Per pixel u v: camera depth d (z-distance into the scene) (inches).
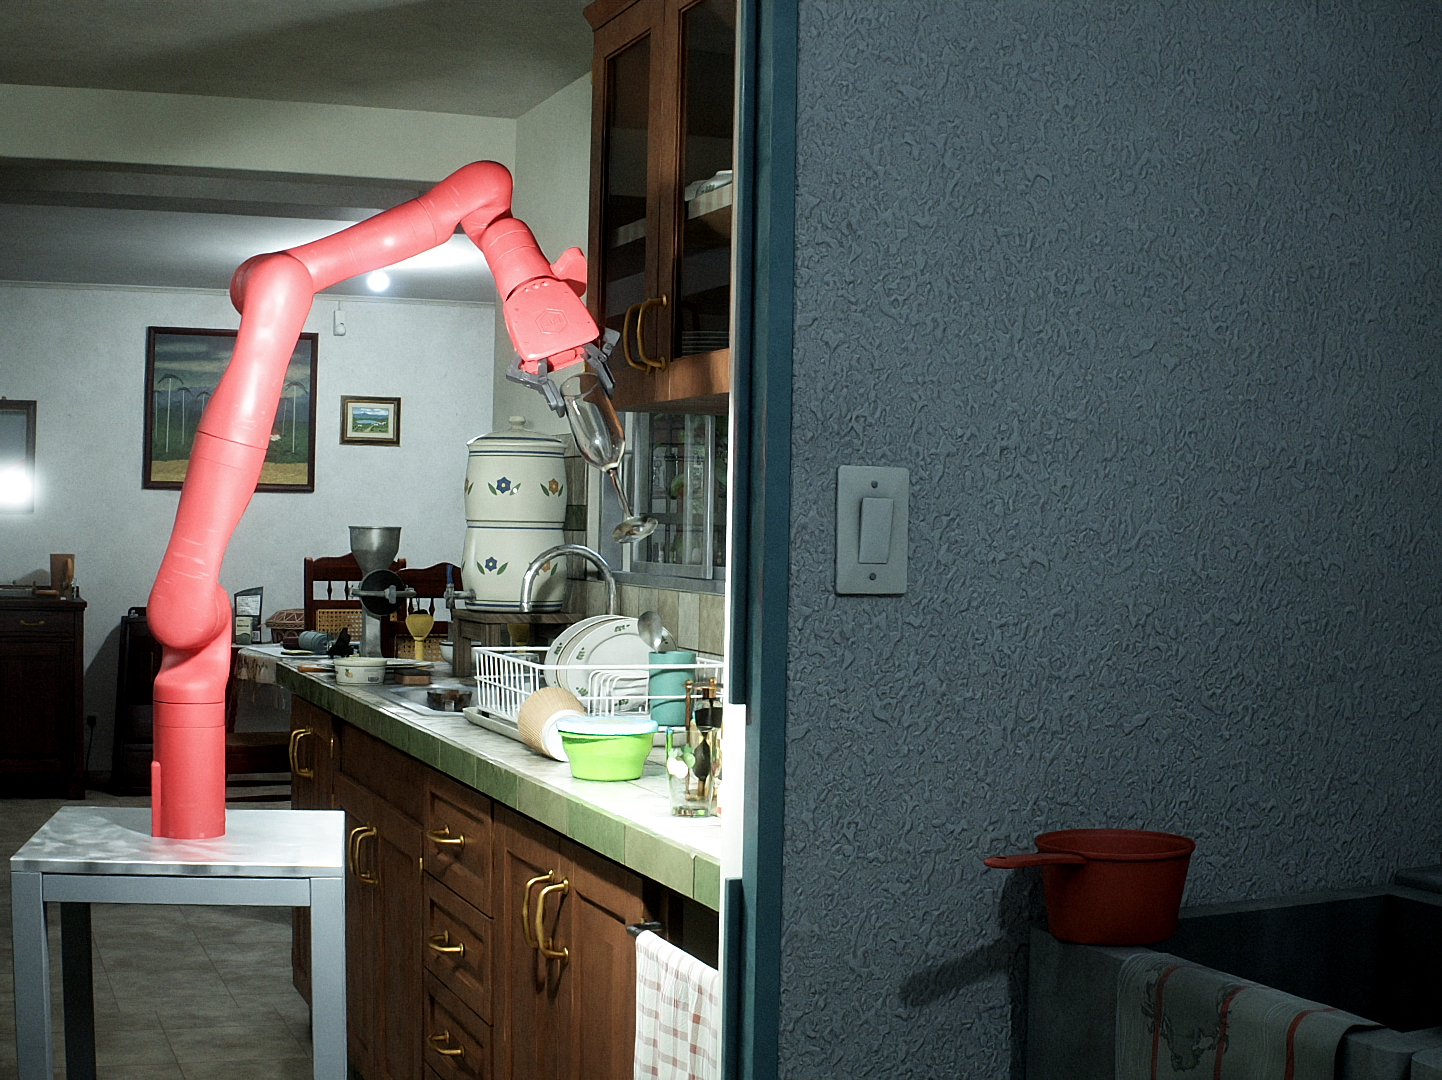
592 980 95.70
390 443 351.55
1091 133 72.53
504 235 95.99
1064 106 72.06
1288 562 76.25
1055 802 72.00
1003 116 71.01
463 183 96.81
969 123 70.45
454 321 356.95
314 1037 87.12
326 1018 87.23
